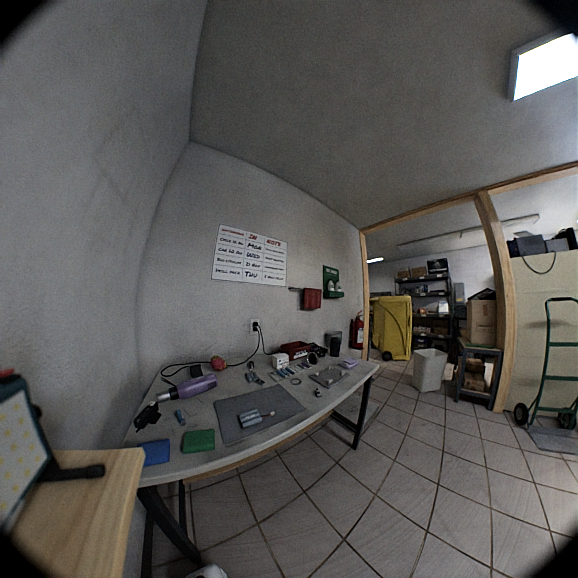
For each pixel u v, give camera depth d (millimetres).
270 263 1038
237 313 868
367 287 2014
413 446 523
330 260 1496
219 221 826
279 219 1123
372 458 533
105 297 293
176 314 651
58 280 119
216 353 761
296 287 1111
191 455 180
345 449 646
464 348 823
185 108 398
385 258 3295
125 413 292
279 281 1075
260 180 1031
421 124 443
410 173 857
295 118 599
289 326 1104
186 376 514
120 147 189
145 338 535
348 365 701
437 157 613
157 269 602
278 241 1096
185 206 692
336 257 1574
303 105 511
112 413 225
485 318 783
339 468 509
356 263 1879
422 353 1329
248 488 386
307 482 437
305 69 311
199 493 298
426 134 490
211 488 343
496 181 495
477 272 1683
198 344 705
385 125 540
